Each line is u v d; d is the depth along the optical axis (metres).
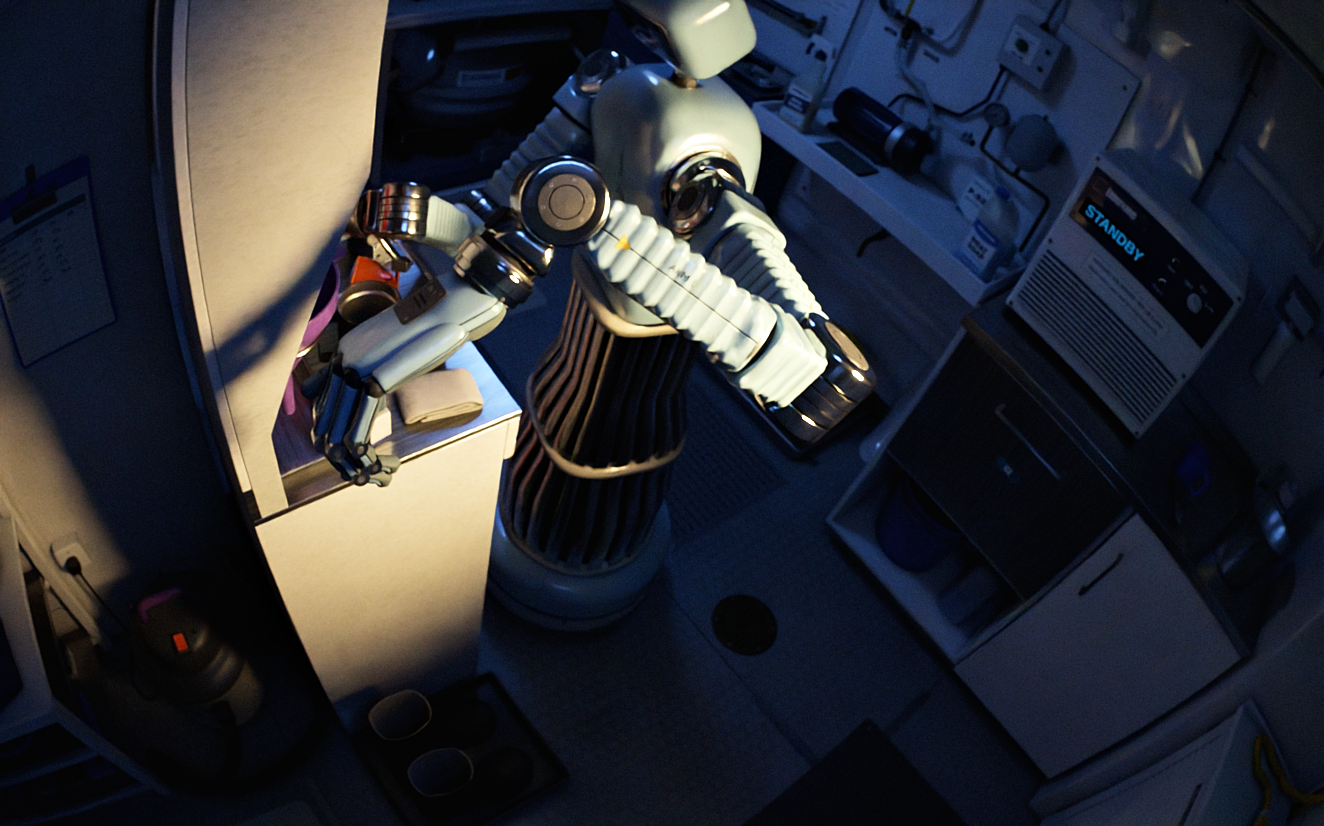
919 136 1.863
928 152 1.888
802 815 1.552
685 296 0.564
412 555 1.017
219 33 0.345
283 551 0.797
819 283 2.550
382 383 0.485
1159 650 1.290
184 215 0.427
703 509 2.113
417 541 0.998
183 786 1.061
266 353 0.584
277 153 0.455
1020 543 1.562
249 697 1.283
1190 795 0.936
